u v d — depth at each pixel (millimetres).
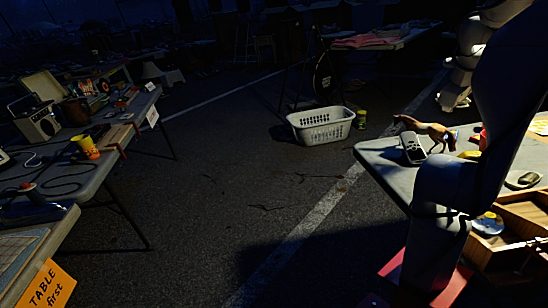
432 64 4664
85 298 1512
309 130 2560
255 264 1567
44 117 1730
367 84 4057
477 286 621
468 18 642
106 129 1666
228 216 1950
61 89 2231
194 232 1853
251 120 3468
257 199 2077
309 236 1698
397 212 1781
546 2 353
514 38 366
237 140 3013
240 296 1408
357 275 1428
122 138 1573
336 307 1298
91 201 2328
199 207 2079
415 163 994
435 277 539
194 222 1940
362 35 3129
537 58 356
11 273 769
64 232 971
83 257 1780
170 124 3698
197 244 1755
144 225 1978
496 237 684
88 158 1390
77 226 2062
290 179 2250
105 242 1875
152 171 2647
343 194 2004
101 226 2027
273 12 6135
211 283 1495
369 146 1170
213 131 3311
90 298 1508
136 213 2110
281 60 6522
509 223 697
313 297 1355
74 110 1800
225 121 3548
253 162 2560
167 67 5535
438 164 441
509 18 544
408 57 5254
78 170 1308
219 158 2708
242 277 1503
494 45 386
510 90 372
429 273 540
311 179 2214
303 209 1917
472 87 420
